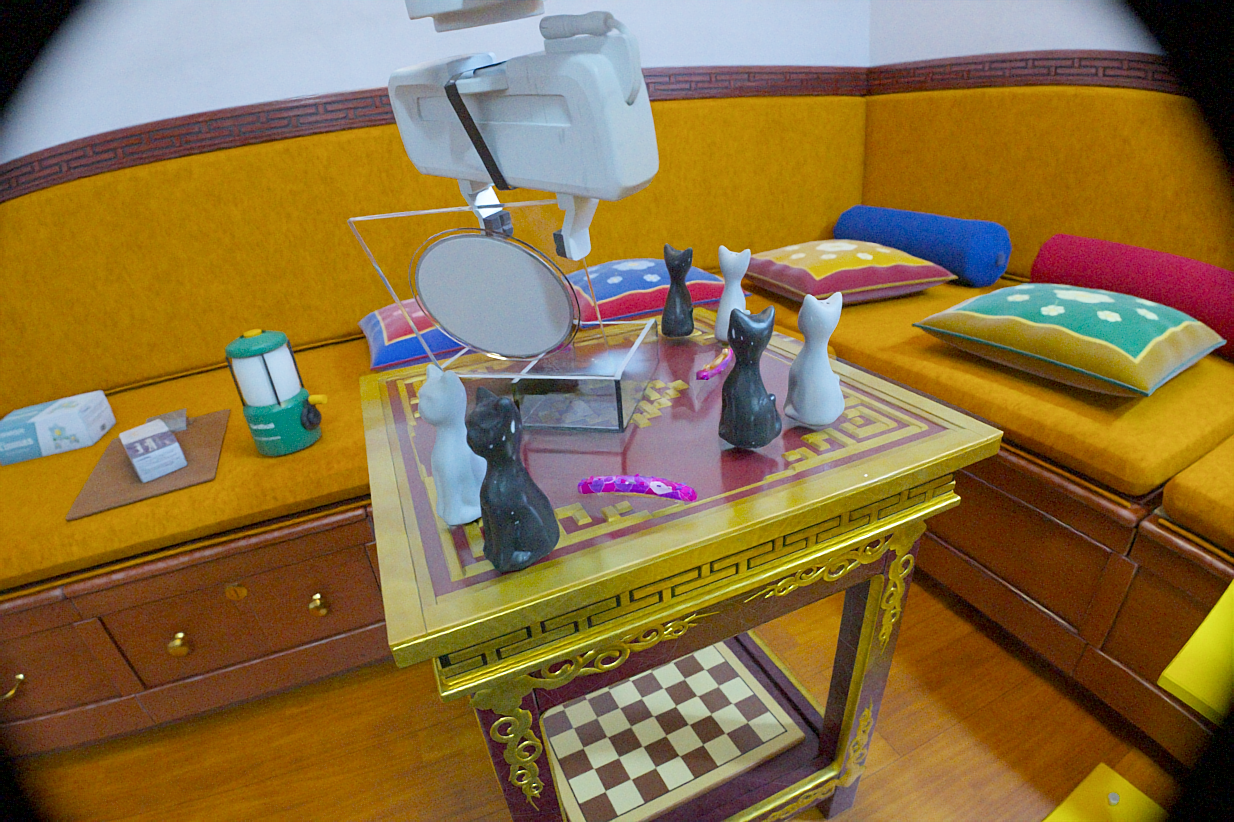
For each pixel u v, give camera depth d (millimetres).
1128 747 766
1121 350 776
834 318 471
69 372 1232
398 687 1038
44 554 744
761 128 1648
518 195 1475
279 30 1220
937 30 1547
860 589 588
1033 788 748
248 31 1196
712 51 1613
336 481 874
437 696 1015
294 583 918
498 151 347
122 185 1138
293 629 950
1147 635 722
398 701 1010
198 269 1265
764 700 805
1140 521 705
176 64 1166
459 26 293
